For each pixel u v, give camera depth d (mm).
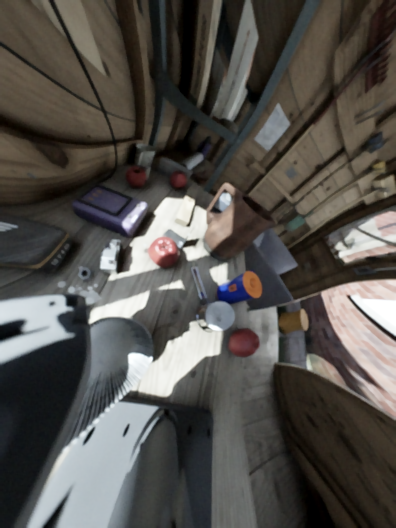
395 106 691
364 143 740
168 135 654
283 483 750
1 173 148
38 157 162
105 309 169
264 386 993
